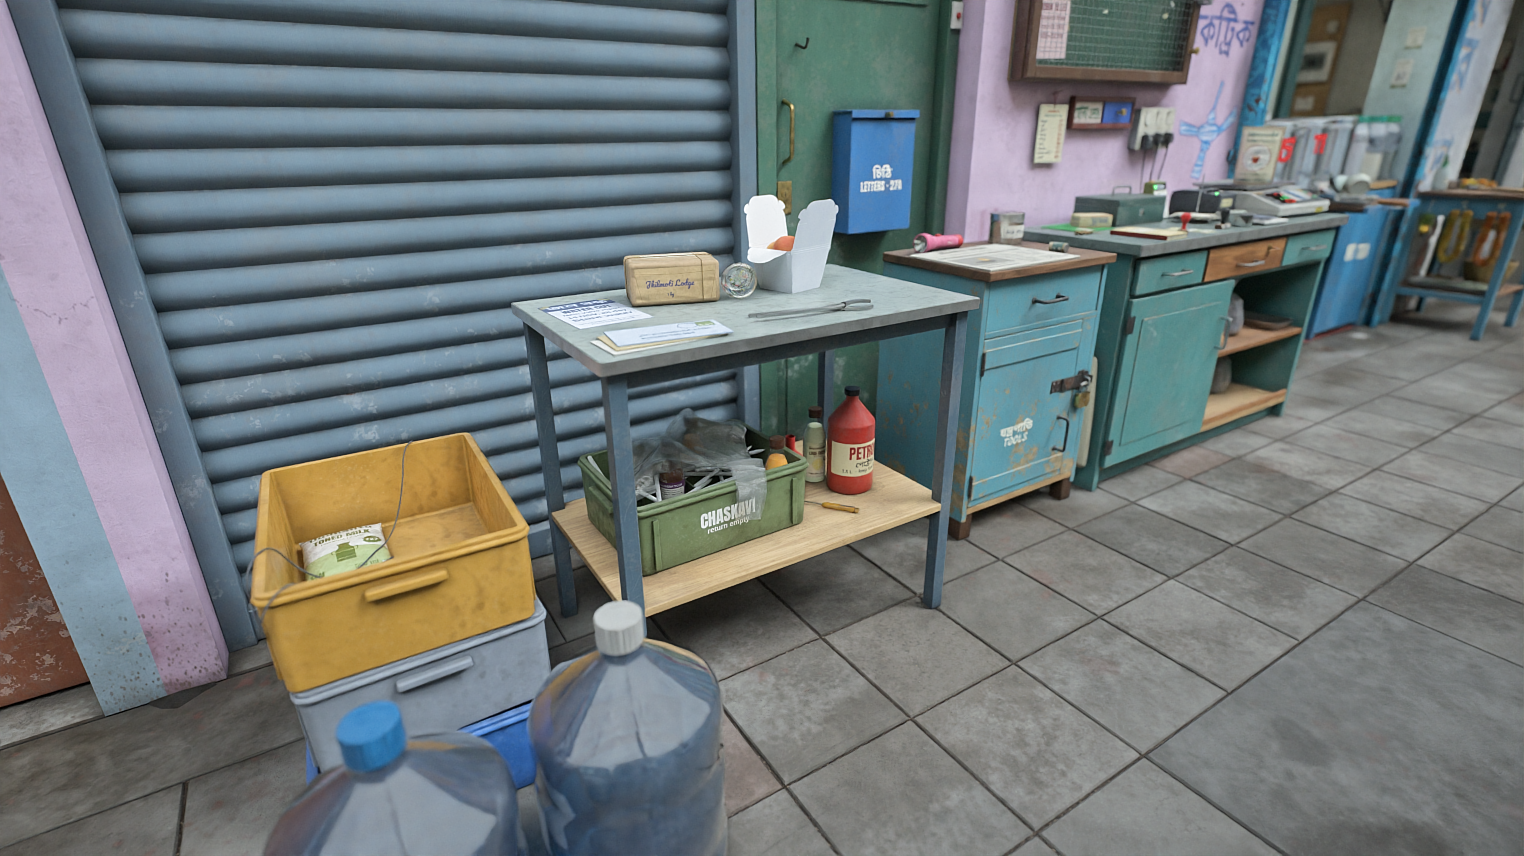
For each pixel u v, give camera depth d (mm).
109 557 1408
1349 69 5905
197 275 1464
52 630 1503
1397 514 2205
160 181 1385
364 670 1092
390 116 1551
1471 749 1377
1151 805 1268
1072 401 2161
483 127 1644
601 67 1743
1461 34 3662
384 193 1586
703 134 1928
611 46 1746
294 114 1466
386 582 1065
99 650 1445
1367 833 1216
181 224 1423
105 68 1305
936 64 2252
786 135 2051
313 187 1523
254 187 1472
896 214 2238
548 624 1744
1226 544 2055
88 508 1368
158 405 1453
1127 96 2572
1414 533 2102
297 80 1446
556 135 1734
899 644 1667
